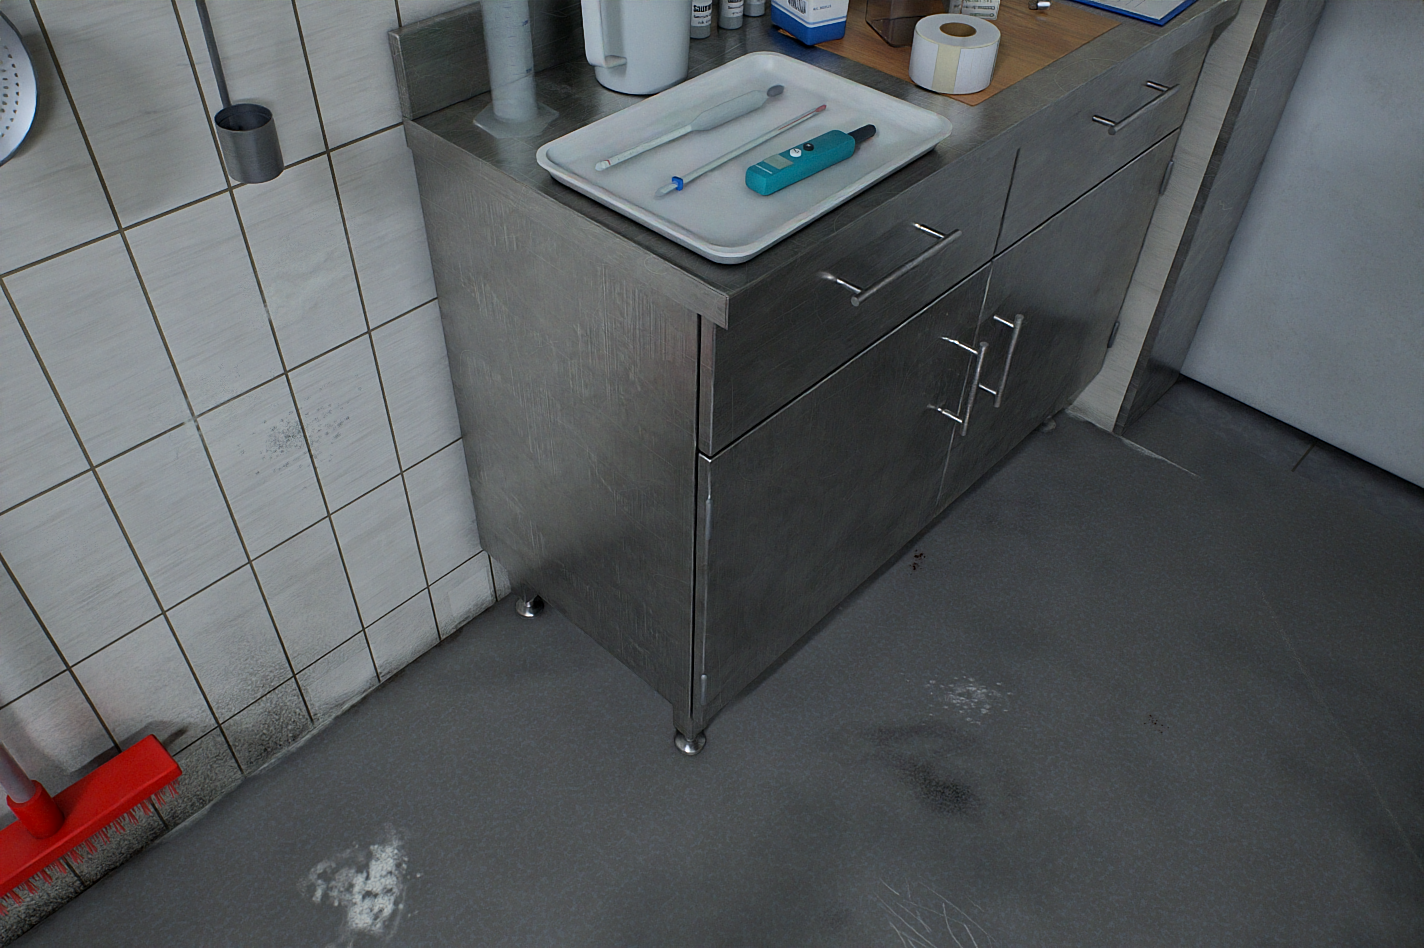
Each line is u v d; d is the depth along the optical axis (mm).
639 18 1290
